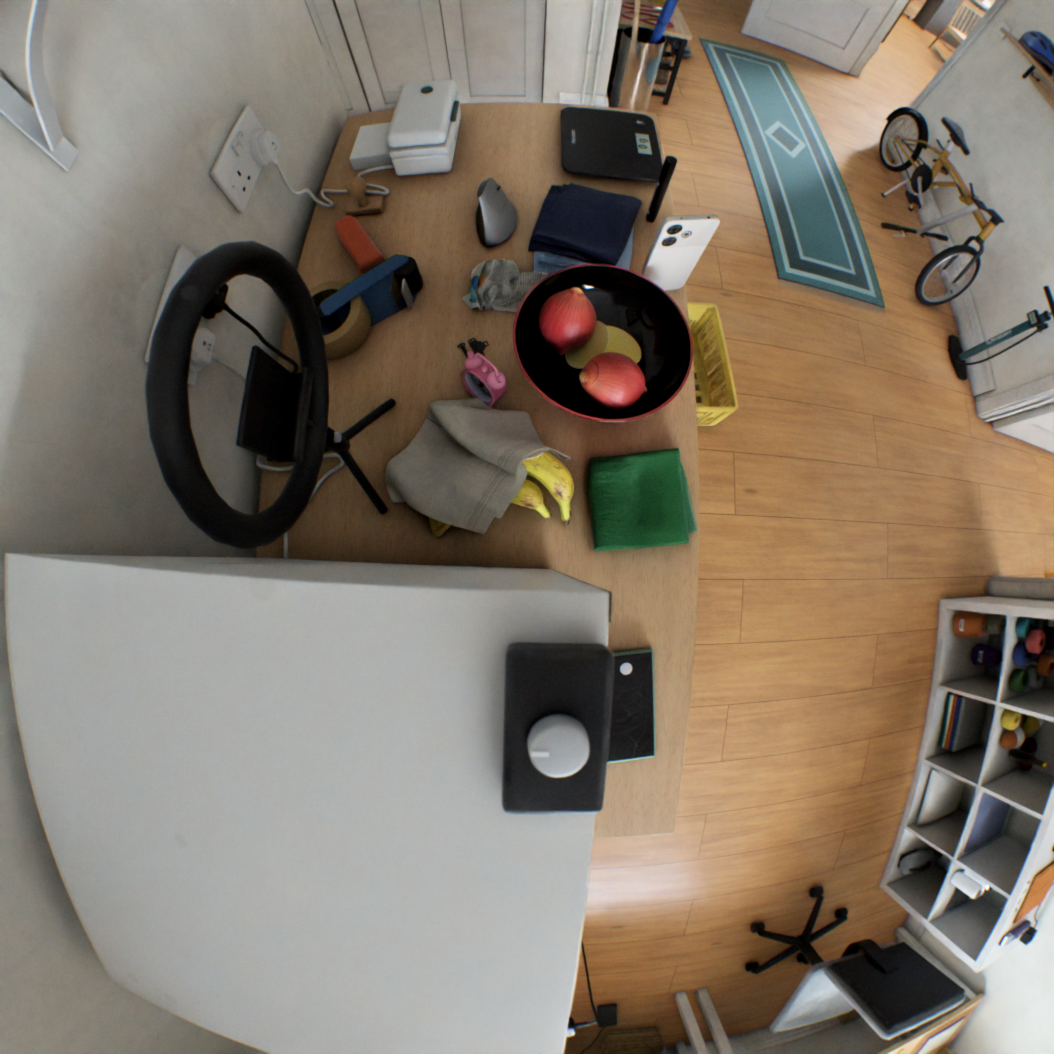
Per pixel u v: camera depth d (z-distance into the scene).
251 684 0.179
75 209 0.205
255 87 0.368
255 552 0.611
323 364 0.426
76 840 0.173
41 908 0.156
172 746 0.177
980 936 0.777
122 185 0.246
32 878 0.162
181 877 0.173
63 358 0.245
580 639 0.180
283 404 0.390
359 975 0.171
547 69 1.300
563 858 0.175
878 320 1.528
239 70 0.322
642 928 1.408
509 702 0.162
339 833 0.176
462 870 0.175
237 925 0.172
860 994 0.731
